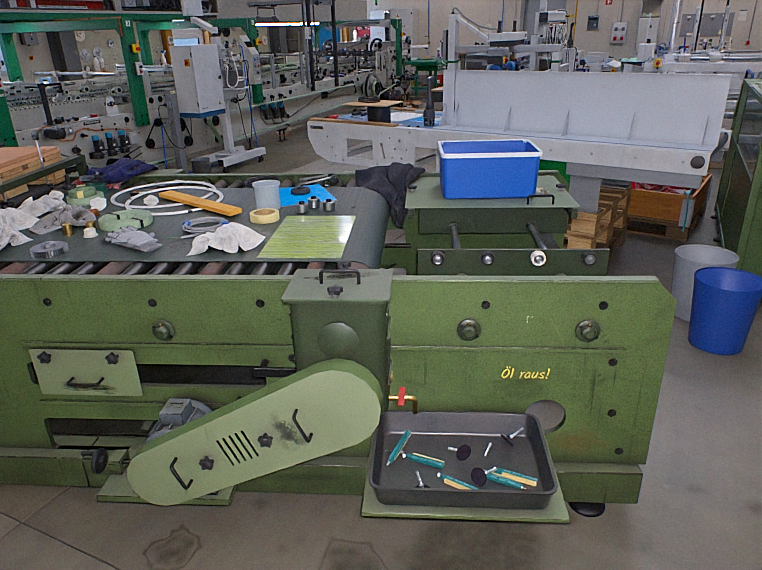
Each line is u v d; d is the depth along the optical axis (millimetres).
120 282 1745
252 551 1828
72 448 2021
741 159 3573
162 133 6200
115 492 1779
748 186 3185
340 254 1908
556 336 1713
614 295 1649
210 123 7028
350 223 2209
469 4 14700
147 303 1767
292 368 1750
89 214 2288
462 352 1757
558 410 2450
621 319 1677
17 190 2634
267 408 1536
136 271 1864
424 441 1804
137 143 6225
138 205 2529
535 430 1762
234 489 1790
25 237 2107
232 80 6599
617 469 1855
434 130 3924
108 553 1836
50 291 1774
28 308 1804
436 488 1519
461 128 3995
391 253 3079
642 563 1749
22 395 1940
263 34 12995
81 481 2013
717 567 1729
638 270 3798
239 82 6630
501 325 1712
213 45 6267
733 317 2716
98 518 1970
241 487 1972
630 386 1763
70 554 1836
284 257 1897
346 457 1941
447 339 1743
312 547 1836
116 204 2535
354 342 1525
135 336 1816
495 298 1679
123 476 1842
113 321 1800
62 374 1884
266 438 1540
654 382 1751
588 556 1777
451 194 2482
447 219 2604
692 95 3212
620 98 3430
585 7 13633
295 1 8707
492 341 1735
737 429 2306
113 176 2825
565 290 1654
